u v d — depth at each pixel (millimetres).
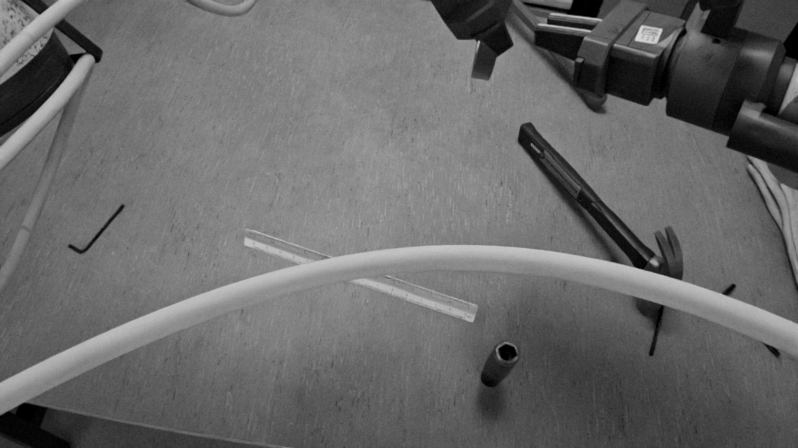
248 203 761
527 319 691
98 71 900
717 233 796
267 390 613
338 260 137
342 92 906
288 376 625
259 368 627
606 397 637
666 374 659
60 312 643
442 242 748
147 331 124
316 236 739
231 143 824
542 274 132
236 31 985
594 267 127
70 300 654
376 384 628
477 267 135
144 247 707
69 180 761
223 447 1297
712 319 114
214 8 291
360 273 137
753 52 373
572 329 687
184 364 622
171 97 873
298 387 618
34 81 199
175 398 598
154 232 722
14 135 183
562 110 924
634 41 427
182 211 745
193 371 618
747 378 662
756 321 108
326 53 963
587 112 927
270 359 635
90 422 1296
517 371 649
